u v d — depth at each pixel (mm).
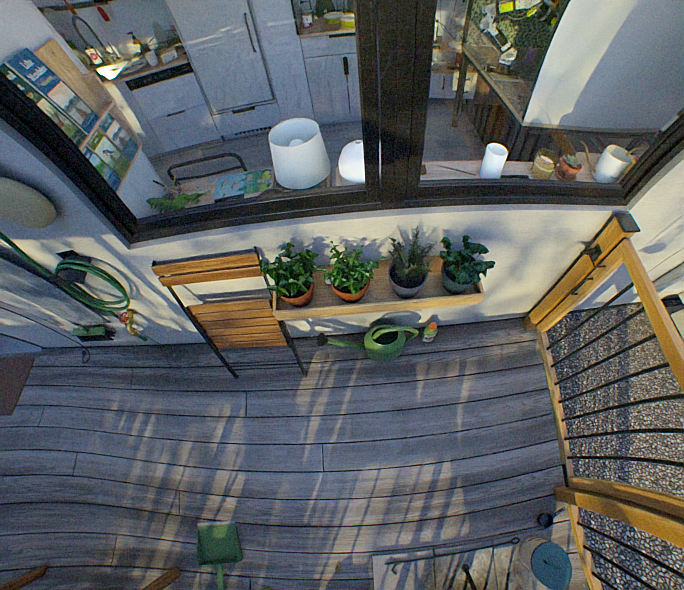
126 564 1314
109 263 1067
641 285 844
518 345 1729
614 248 982
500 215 972
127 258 1053
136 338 1800
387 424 1609
